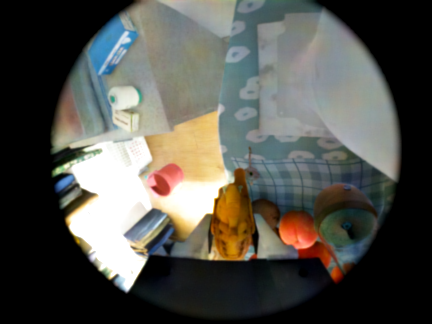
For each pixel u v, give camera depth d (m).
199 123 1.368
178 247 0.103
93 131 0.534
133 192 1.957
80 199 1.114
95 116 0.526
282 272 0.079
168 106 0.481
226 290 0.069
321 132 0.259
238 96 0.298
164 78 0.467
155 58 0.433
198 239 0.118
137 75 0.433
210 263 0.087
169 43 0.489
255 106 0.294
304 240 0.281
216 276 0.078
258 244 0.128
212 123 1.322
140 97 0.452
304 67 0.093
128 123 0.474
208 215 0.154
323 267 0.079
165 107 0.453
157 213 1.865
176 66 0.522
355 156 0.261
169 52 0.489
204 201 1.732
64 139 0.485
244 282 0.074
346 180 0.282
